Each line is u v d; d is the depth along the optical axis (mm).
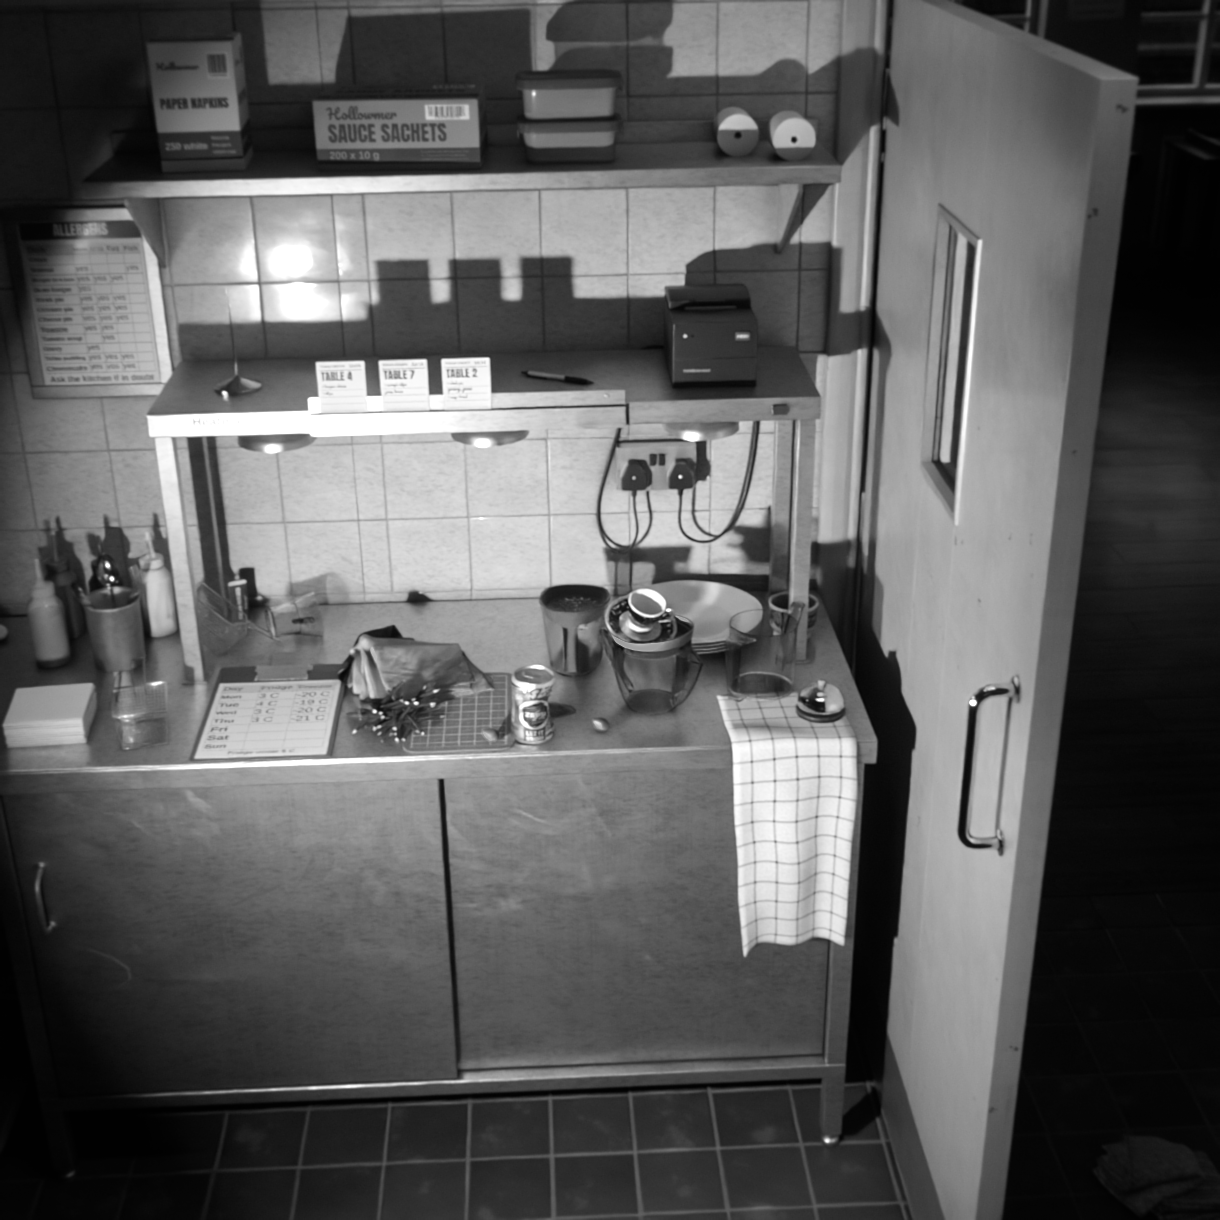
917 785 2804
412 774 2700
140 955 2868
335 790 2747
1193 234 9014
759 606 3081
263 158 2780
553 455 3113
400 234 2923
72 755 2701
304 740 2730
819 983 2995
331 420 2705
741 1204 3004
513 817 2813
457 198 2902
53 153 2835
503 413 2715
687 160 2719
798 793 2742
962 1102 2564
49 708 2749
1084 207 1868
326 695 2871
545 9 2776
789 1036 3043
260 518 3138
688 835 2846
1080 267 1891
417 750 2698
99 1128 3200
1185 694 4726
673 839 2848
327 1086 3006
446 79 2819
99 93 2797
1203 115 8822
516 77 2659
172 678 2942
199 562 3169
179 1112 3237
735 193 2922
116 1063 2964
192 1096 2997
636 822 2829
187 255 2920
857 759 2730
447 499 3140
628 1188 3043
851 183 2905
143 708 2843
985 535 2326
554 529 3177
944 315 2582
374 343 3008
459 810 2801
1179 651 4970
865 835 3278
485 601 3218
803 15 2801
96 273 2921
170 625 3090
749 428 3110
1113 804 4205
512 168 2673
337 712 2816
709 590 3162
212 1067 2979
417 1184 3058
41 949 2852
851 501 3171
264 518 3138
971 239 2334
